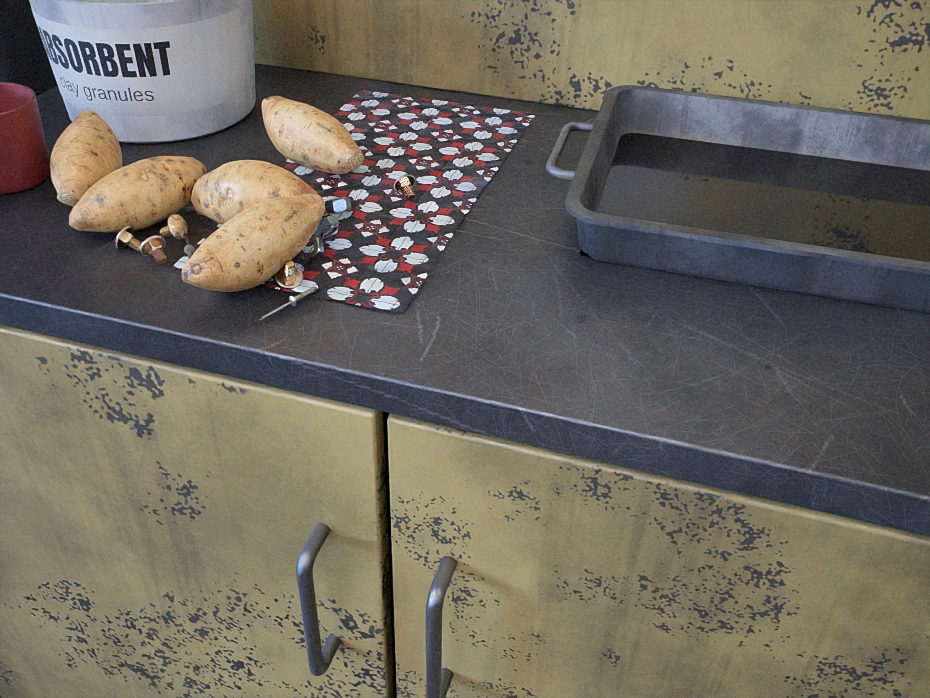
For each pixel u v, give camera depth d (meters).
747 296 0.647
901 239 0.708
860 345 0.602
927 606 0.536
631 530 0.574
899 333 0.614
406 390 0.563
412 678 0.753
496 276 0.661
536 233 0.713
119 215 0.672
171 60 0.780
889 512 0.504
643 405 0.547
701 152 0.830
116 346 0.622
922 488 0.496
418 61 0.942
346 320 0.611
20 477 0.757
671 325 0.616
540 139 0.858
